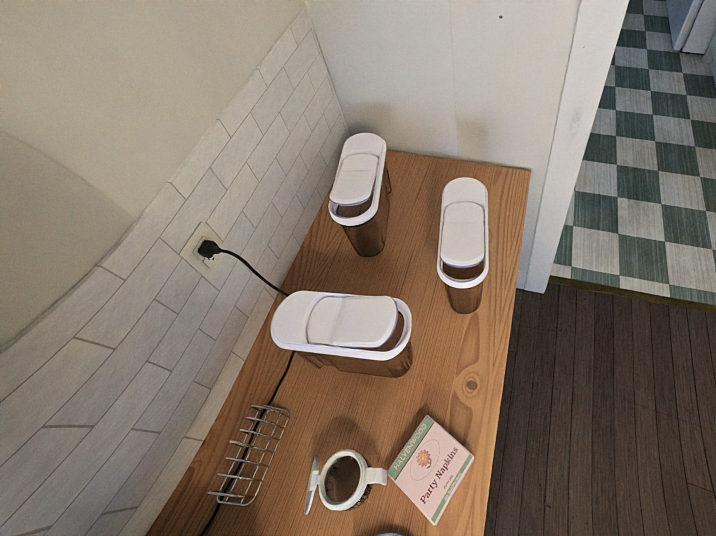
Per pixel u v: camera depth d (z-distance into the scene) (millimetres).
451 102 1265
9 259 580
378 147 1171
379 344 824
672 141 2682
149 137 709
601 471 1648
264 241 1059
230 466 925
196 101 796
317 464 854
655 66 3135
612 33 979
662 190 2452
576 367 1877
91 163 629
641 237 2267
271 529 867
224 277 931
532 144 1333
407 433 952
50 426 669
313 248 1237
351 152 1165
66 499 730
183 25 743
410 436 949
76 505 747
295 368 1038
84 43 602
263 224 1045
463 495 884
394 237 1254
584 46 1017
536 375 1859
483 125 1312
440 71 1184
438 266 944
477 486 893
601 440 1709
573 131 1232
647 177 2510
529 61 1101
